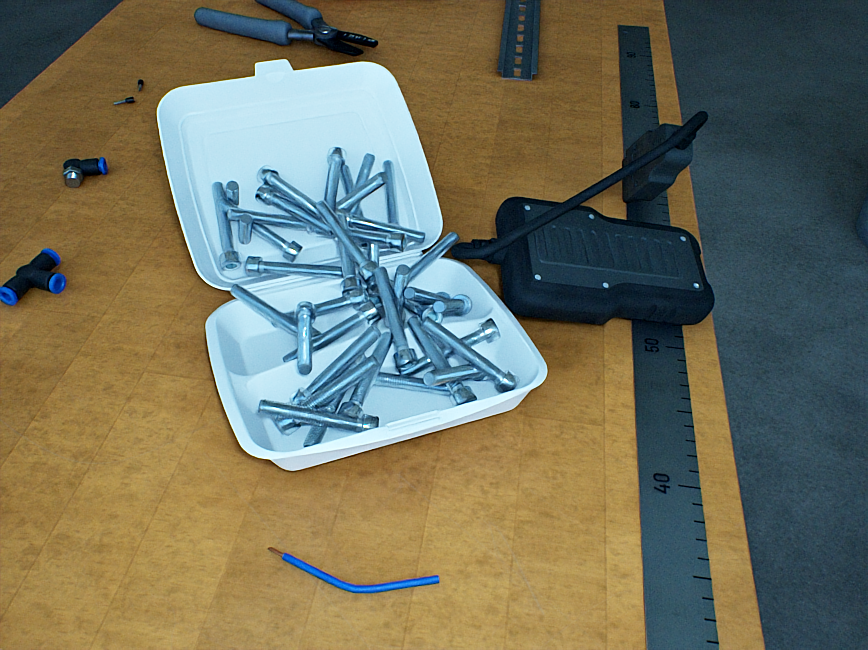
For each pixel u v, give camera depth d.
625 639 0.347
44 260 0.508
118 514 0.386
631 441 0.428
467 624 0.350
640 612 0.357
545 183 0.608
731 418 1.593
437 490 0.401
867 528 1.415
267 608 0.353
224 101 0.528
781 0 3.211
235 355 0.450
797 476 1.494
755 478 1.488
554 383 0.457
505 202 0.490
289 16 0.809
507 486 0.404
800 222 2.092
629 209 0.584
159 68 0.729
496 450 0.421
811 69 2.759
